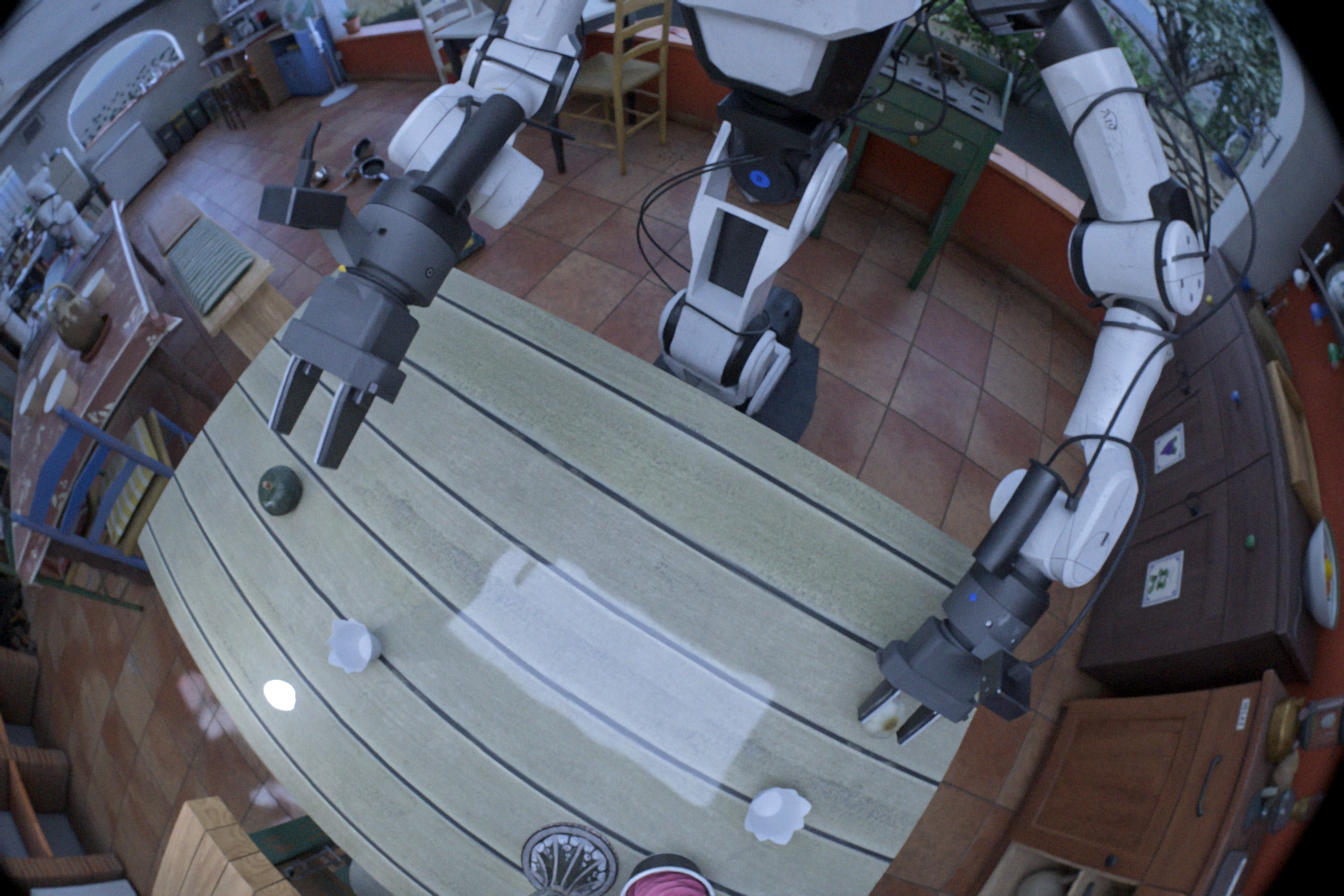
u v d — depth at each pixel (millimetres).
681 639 493
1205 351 817
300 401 307
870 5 238
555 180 1967
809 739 440
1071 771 751
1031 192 1336
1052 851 599
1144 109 151
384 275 284
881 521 537
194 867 219
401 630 497
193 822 250
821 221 1679
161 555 525
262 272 1225
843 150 525
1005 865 734
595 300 1645
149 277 2082
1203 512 695
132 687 1018
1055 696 1015
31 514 464
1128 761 570
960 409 1441
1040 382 1486
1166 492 905
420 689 469
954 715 338
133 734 928
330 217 219
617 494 562
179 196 1631
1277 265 490
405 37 2360
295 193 188
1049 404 1445
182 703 1032
